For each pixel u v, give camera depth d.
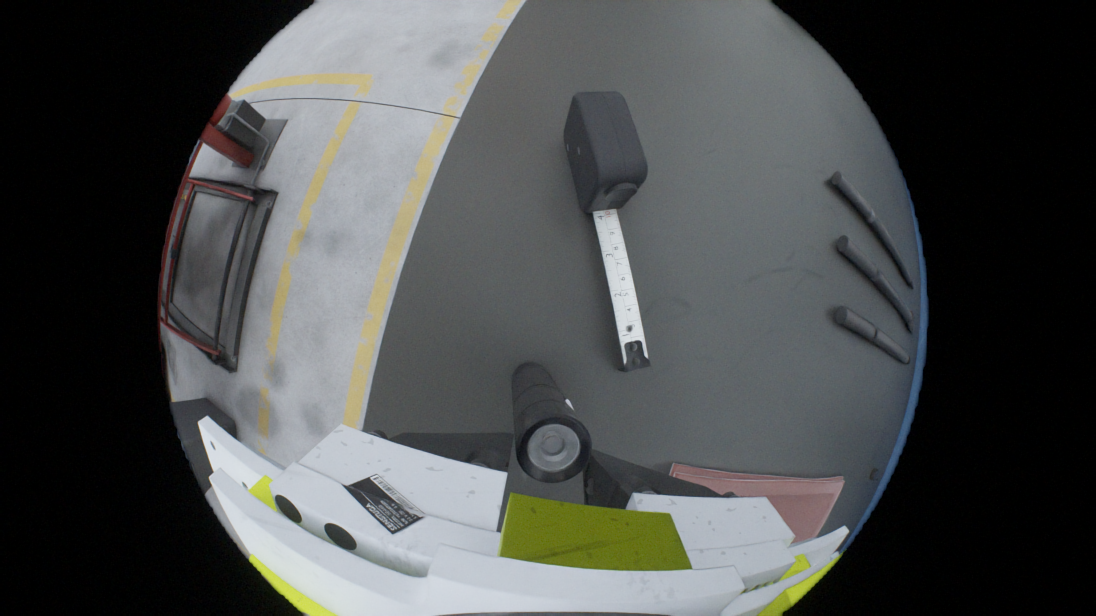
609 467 0.107
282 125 1.013
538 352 0.224
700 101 0.238
